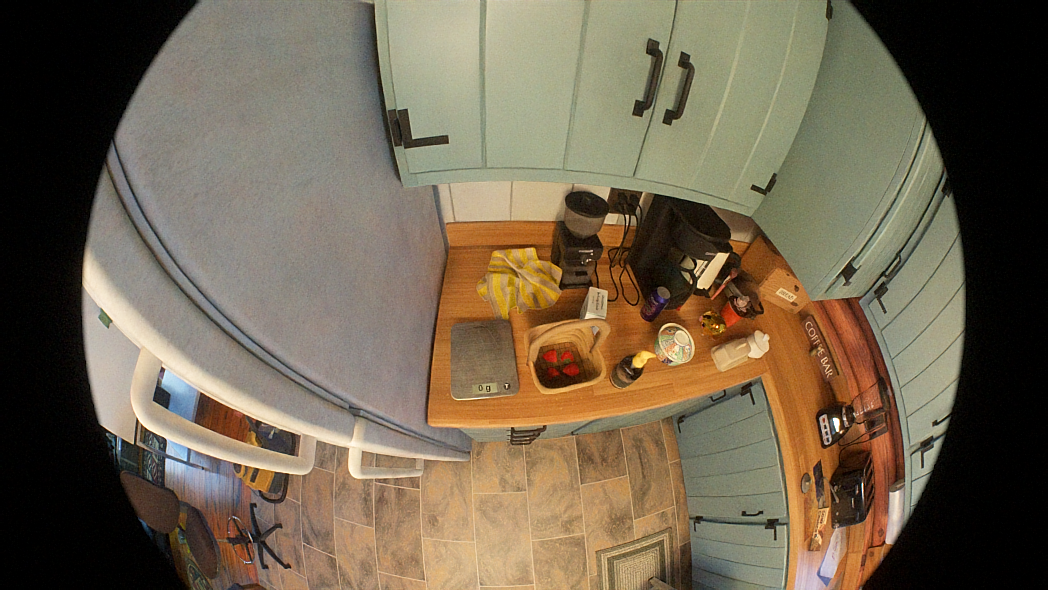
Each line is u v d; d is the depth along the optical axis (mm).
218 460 698
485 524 999
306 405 176
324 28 99
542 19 186
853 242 179
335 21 106
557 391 519
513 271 826
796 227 332
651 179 399
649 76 245
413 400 493
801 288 689
